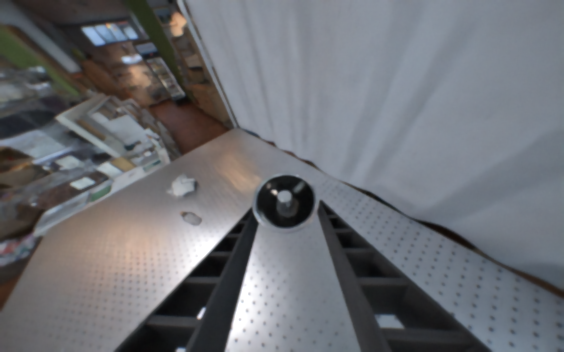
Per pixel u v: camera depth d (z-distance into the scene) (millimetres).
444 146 272
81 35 5053
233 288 61
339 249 59
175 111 5322
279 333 305
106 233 601
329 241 76
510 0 159
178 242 505
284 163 700
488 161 235
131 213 659
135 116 2192
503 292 285
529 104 182
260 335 308
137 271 460
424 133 287
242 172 714
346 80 322
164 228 561
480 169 247
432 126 271
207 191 665
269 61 468
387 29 230
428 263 338
